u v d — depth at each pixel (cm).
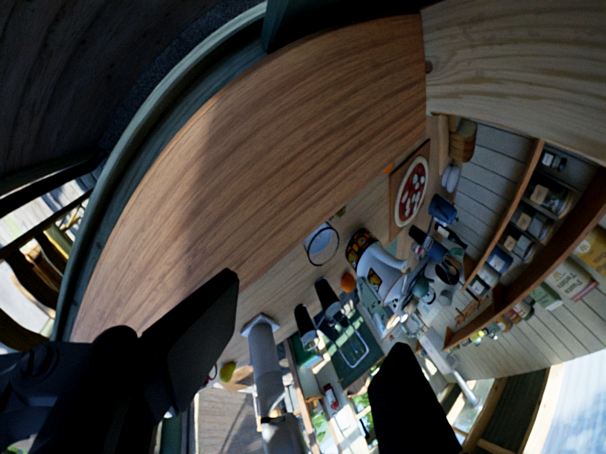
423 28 8.2
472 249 68.7
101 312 7.3
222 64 10.2
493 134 35.6
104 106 36.5
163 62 51.5
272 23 7.0
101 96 31.6
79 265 8.6
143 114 7.4
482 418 50.8
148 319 10.2
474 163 51.0
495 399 50.7
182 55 55.2
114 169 7.6
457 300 95.1
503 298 45.9
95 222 8.7
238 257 11.8
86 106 26.0
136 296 8.8
